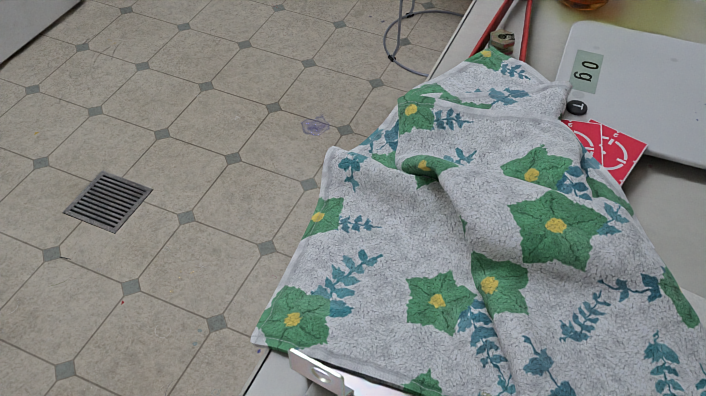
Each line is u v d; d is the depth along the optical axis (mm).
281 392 431
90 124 1925
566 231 443
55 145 1868
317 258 496
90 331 1489
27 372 1424
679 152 551
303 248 510
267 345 449
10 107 1969
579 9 716
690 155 549
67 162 1826
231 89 2032
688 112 583
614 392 405
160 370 1430
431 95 559
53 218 1698
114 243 1648
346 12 2303
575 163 495
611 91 601
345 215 522
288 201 1743
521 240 439
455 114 551
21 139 1882
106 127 1917
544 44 675
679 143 558
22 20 2087
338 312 463
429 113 549
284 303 472
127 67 2096
